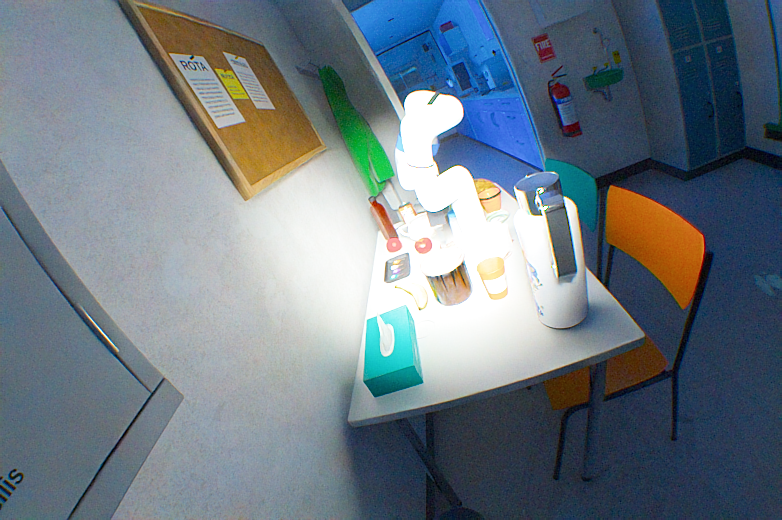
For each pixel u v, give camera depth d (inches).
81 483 6.05
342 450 24.88
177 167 19.06
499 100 111.85
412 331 28.79
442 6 164.02
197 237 18.96
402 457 35.62
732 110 40.72
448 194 29.84
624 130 68.09
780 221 29.19
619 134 69.26
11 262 6.24
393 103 52.23
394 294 38.86
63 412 6.43
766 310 24.78
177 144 19.64
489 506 35.38
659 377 21.70
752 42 26.21
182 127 20.60
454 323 28.73
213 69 26.19
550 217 15.03
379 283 43.29
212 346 17.18
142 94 17.55
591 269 58.61
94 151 13.41
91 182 12.94
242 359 18.95
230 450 15.40
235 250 22.01
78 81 12.94
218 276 19.59
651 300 43.05
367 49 47.54
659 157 64.72
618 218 27.75
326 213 41.25
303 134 43.18
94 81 14.00
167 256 16.33
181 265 17.08
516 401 46.70
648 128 64.05
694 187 53.33
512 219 38.14
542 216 17.36
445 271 28.38
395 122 85.02
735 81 36.42
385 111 83.80
